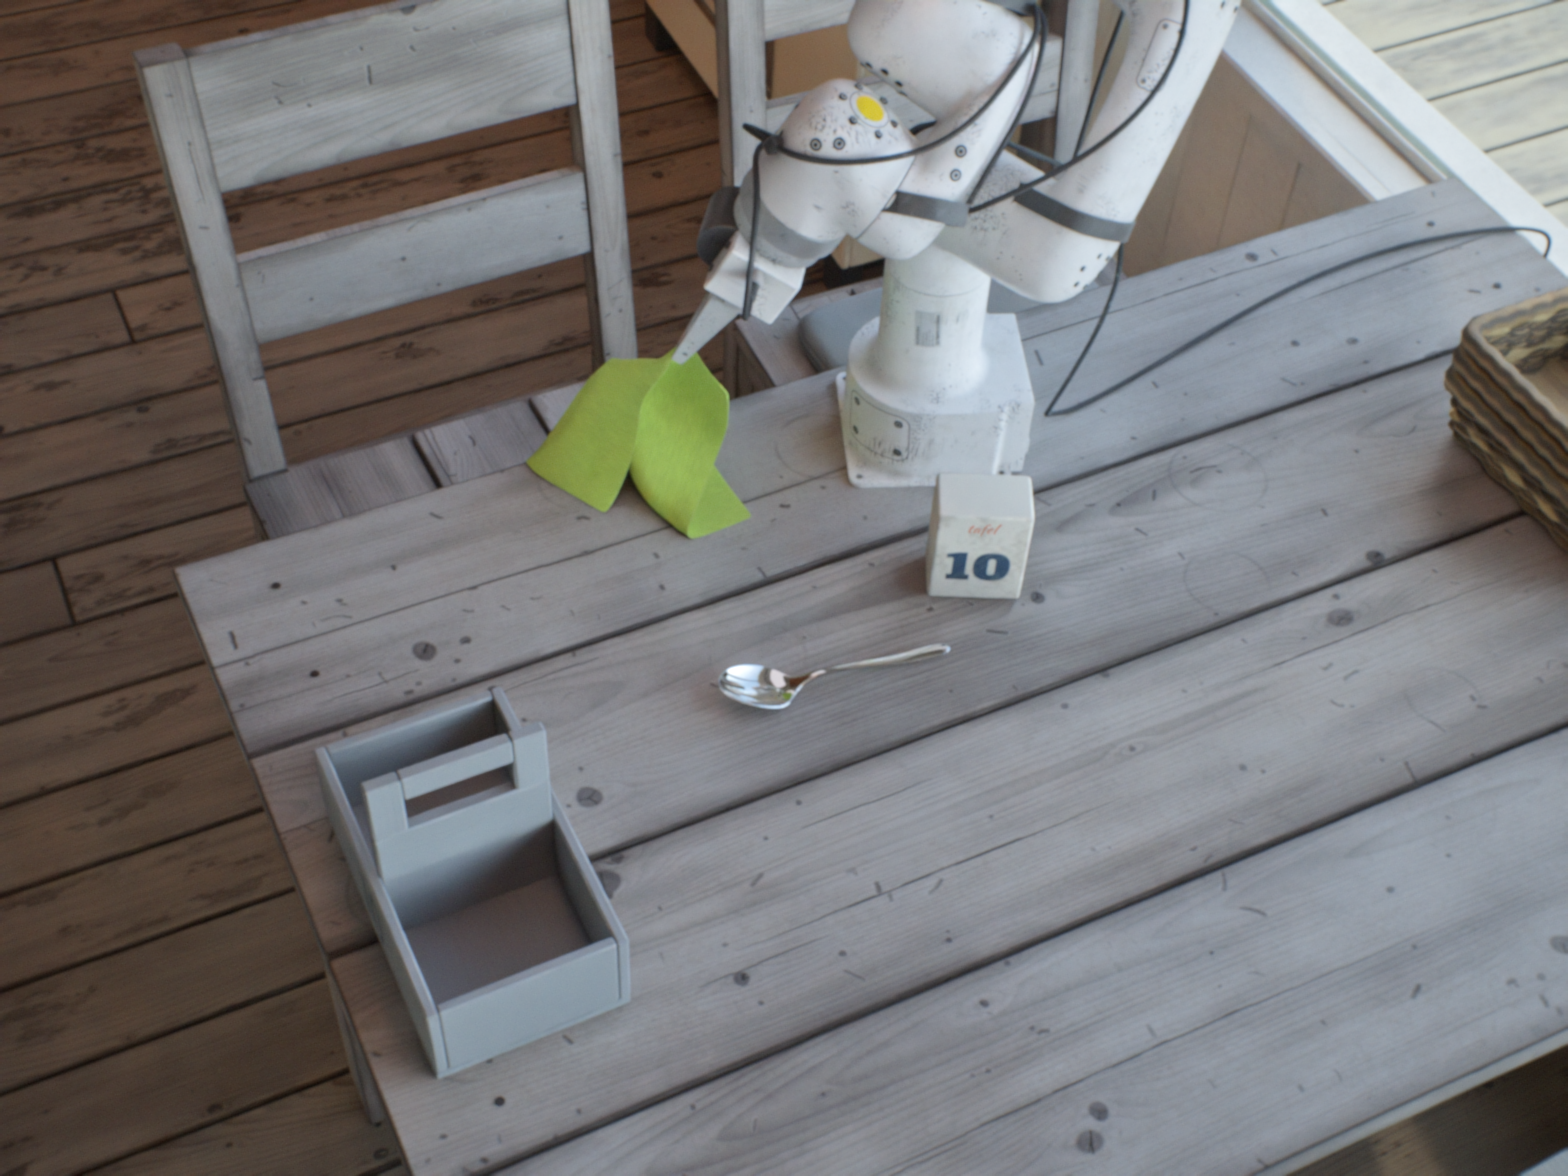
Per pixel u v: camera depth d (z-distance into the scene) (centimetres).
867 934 134.0
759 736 144.3
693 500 156.7
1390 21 341.4
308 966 217.5
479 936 131.8
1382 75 229.0
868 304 216.1
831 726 145.1
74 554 254.2
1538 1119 211.6
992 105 130.3
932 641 150.6
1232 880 137.8
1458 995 132.8
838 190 131.0
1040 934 134.6
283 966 217.4
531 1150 123.4
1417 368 172.1
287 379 276.2
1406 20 341.8
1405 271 180.5
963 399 156.8
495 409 208.0
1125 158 135.6
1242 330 174.6
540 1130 124.2
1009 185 140.7
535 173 307.3
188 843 227.1
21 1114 205.6
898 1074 127.4
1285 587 155.4
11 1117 205.4
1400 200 187.0
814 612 152.0
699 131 315.6
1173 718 146.8
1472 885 138.4
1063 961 133.2
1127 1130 125.6
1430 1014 131.8
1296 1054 129.5
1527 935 136.0
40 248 291.5
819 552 156.1
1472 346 157.8
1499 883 138.6
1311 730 146.6
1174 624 152.6
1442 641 152.5
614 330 209.7
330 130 181.9
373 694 145.5
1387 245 182.7
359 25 177.2
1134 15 133.9
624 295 207.6
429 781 121.5
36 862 224.8
